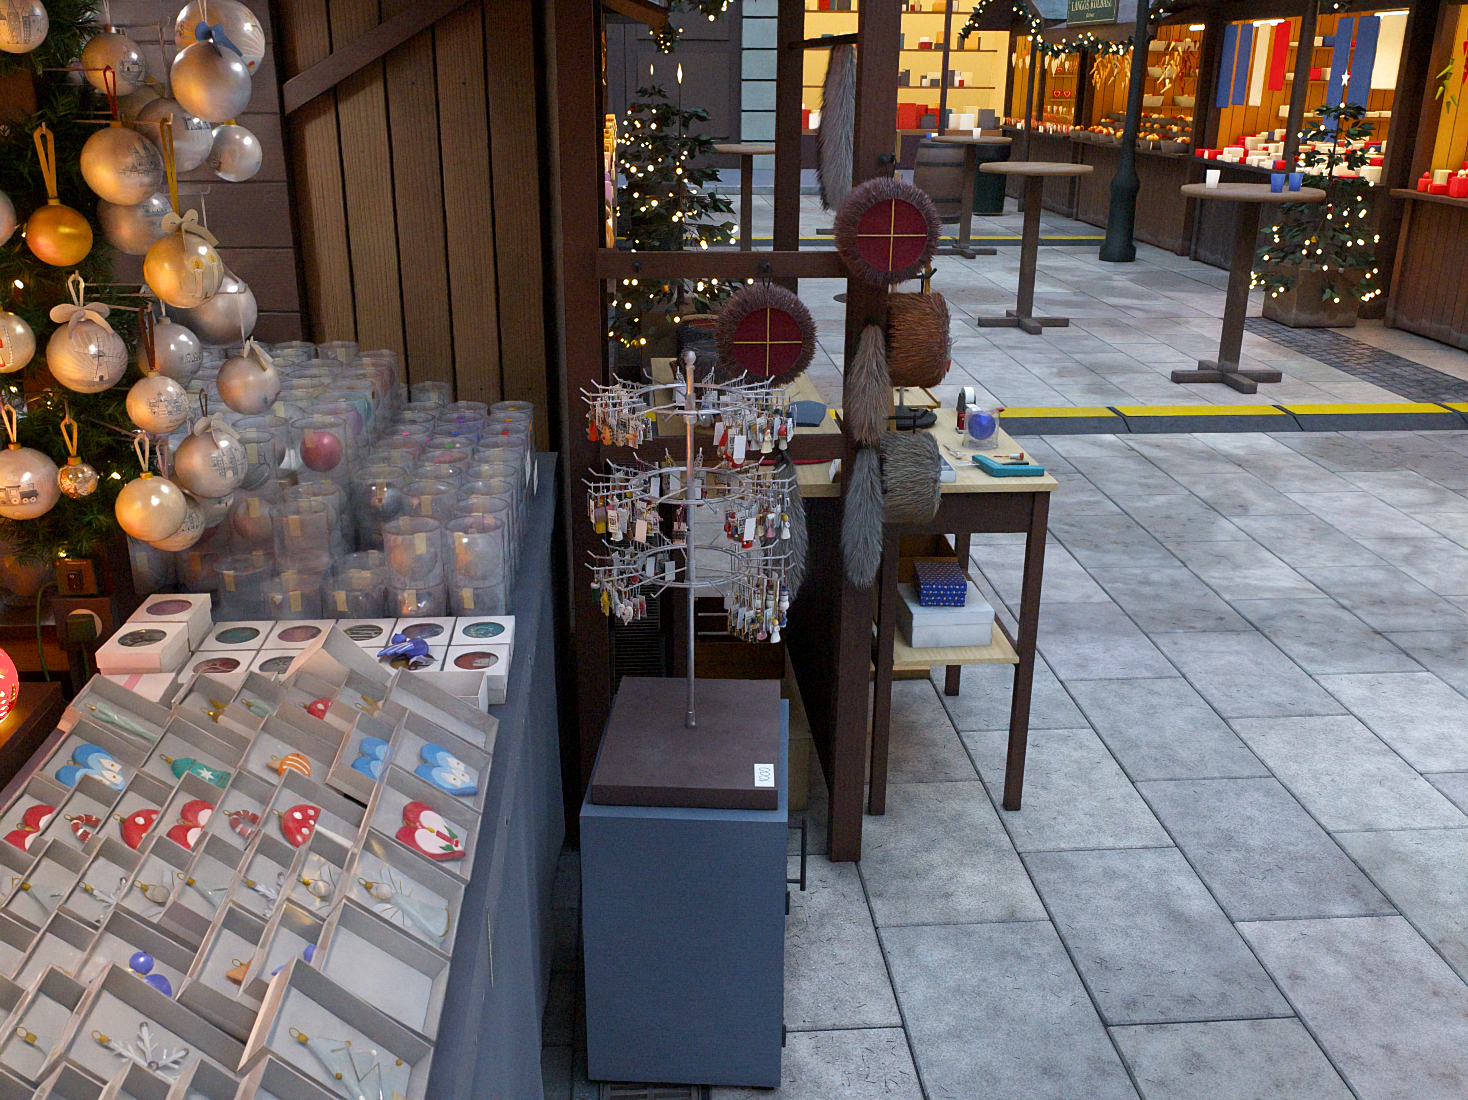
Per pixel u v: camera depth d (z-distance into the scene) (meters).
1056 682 3.989
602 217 3.894
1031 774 3.468
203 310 1.911
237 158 1.891
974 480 3.009
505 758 1.685
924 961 2.738
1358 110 9.194
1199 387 7.709
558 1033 2.527
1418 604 4.596
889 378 2.654
